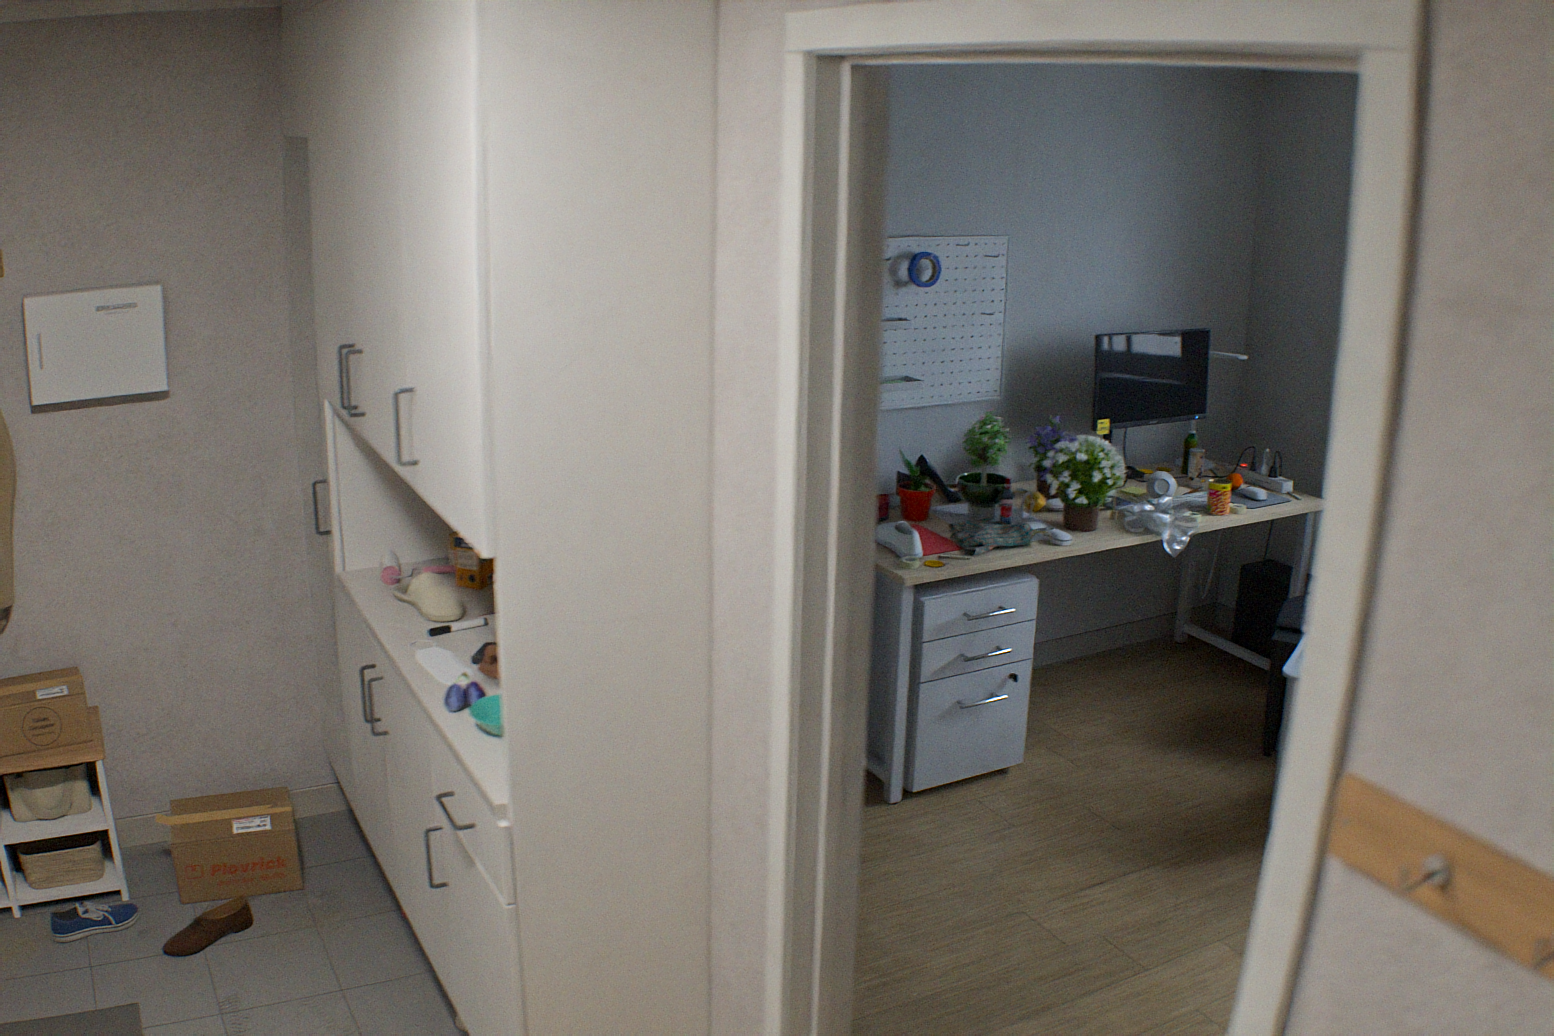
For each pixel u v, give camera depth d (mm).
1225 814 4001
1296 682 3759
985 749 4180
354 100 2569
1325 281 4815
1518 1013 982
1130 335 4593
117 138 3192
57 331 3164
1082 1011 3091
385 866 3232
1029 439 4622
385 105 2342
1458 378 998
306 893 3504
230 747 3746
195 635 3620
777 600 2040
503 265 1959
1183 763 4334
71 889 3326
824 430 1949
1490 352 968
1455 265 986
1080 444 4259
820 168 1838
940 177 4366
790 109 1834
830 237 1873
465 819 2405
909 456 4590
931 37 1533
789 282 1895
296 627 3755
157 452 3449
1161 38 1217
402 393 2333
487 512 2049
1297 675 3750
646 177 2026
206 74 3256
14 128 3056
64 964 3080
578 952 2329
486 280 1955
